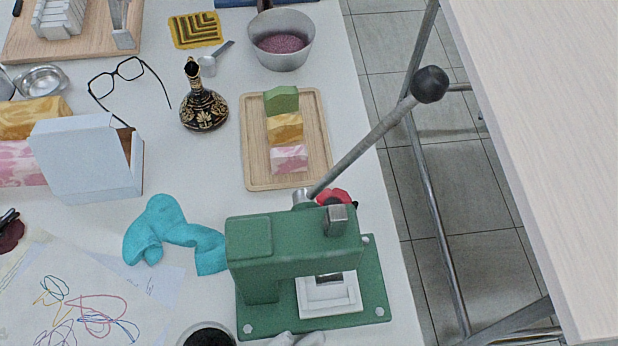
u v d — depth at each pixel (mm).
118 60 1041
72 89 993
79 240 810
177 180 880
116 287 766
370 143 508
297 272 584
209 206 853
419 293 1661
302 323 725
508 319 1094
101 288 764
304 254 546
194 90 873
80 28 1051
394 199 1862
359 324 730
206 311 752
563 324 753
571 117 943
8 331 722
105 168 786
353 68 1046
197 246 804
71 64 1031
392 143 2009
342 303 722
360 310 728
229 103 983
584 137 917
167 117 959
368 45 2324
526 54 1037
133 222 829
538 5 1130
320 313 722
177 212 839
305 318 725
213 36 1084
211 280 779
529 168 874
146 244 775
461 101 2146
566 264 773
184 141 928
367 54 2290
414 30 2393
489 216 1833
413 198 1867
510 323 1085
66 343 716
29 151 839
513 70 1009
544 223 813
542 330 1350
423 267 1714
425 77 424
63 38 1037
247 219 562
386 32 2379
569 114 947
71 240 810
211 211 847
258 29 1044
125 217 836
